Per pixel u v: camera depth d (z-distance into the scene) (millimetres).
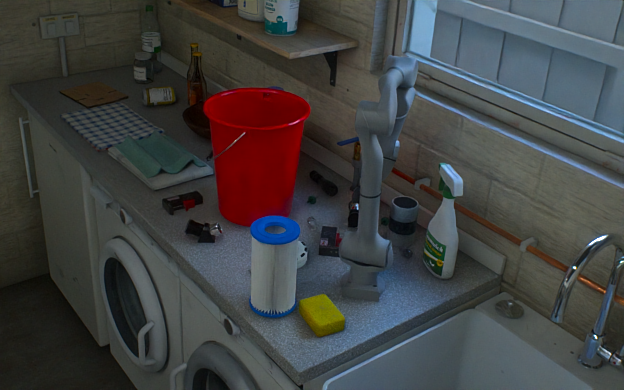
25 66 2780
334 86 2166
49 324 2912
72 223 2631
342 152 2221
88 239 2522
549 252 1671
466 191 1837
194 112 2478
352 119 2141
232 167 1847
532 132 1688
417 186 1910
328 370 1512
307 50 1931
